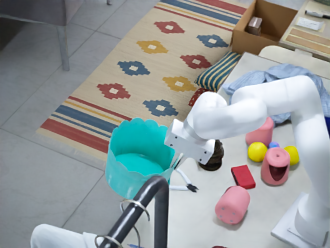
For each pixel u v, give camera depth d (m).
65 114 3.391
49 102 3.459
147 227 1.974
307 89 1.584
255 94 1.601
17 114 3.389
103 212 2.956
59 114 3.391
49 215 2.935
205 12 4.057
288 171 2.087
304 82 1.588
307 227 1.897
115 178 1.750
